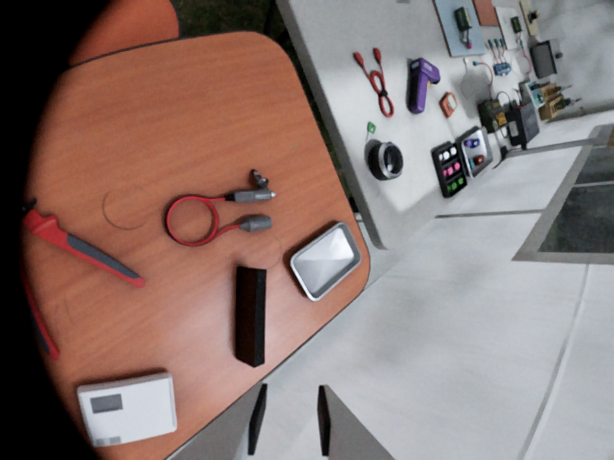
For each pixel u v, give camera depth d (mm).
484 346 474
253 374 532
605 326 409
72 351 351
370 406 445
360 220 1408
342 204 671
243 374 519
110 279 390
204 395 473
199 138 473
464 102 1034
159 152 434
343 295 672
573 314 457
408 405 423
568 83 1770
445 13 954
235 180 514
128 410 374
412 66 825
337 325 682
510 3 1398
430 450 350
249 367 527
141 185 418
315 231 623
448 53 973
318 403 108
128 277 393
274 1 963
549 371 387
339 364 558
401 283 751
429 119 892
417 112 825
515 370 411
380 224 751
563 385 360
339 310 664
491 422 354
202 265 478
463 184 1005
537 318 481
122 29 587
